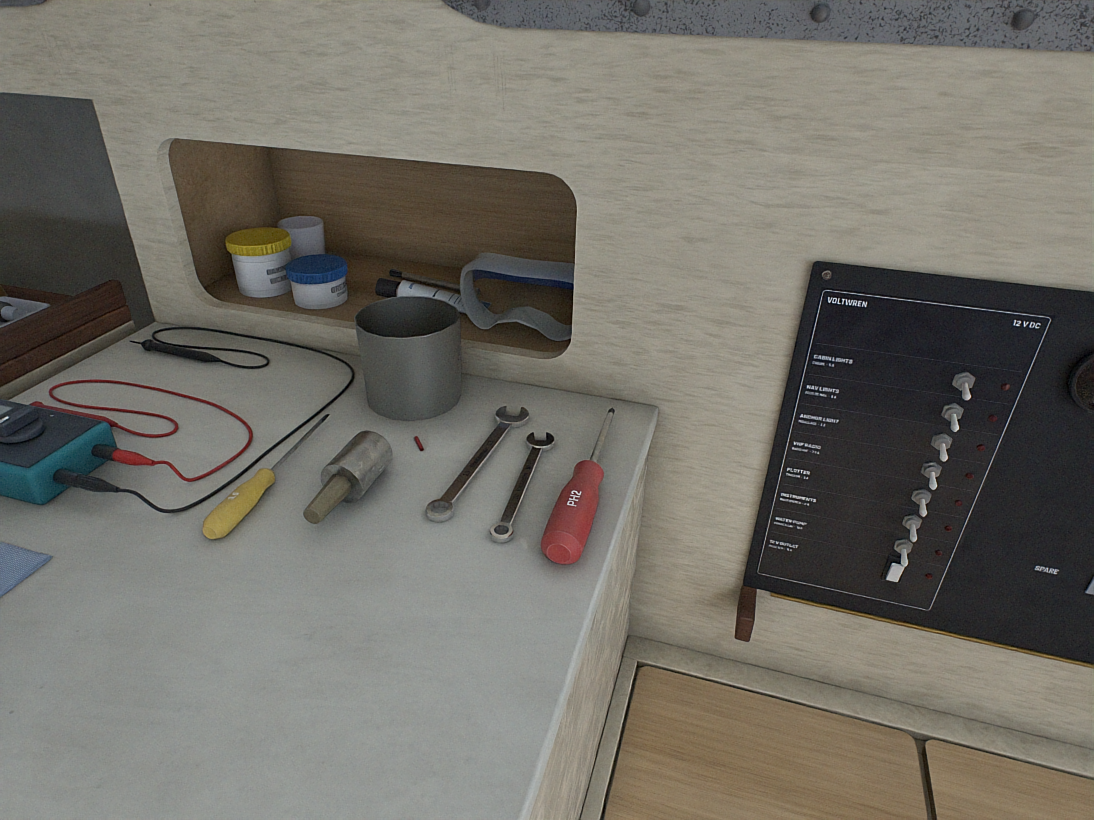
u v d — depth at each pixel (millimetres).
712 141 560
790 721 761
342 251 972
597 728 690
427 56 588
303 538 521
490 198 872
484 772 371
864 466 653
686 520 749
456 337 650
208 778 366
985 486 629
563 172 608
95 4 649
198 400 680
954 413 599
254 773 368
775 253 589
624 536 633
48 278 1411
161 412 663
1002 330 561
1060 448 593
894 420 623
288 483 576
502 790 363
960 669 739
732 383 657
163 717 395
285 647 437
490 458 611
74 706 400
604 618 590
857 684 790
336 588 479
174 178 788
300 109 649
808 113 529
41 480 537
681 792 692
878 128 521
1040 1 450
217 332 811
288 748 380
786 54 512
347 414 667
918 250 556
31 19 678
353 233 953
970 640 709
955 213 536
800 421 650
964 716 768
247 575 488
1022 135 498
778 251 587
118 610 459
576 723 529
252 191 912
